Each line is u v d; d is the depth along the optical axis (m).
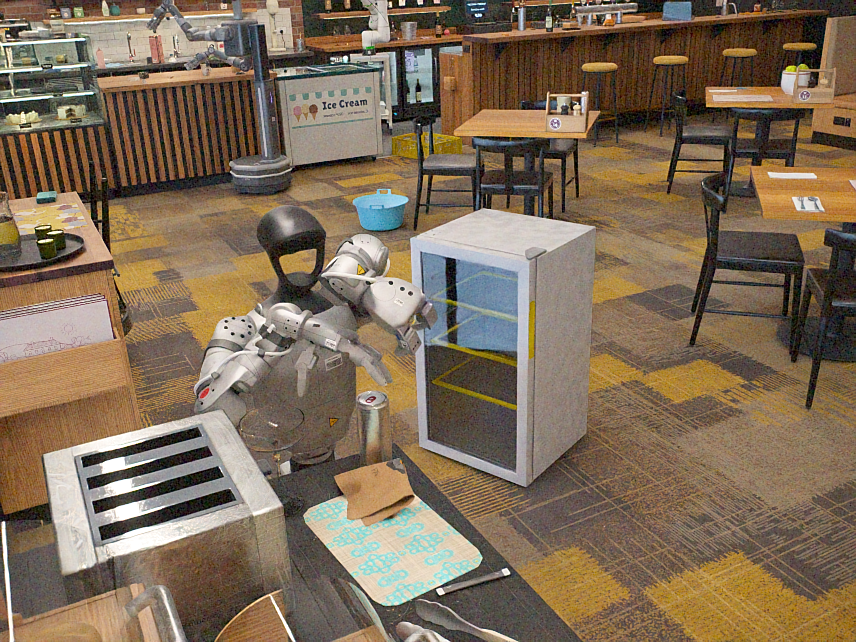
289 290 1.569
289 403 1.594
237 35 6.561
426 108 10.157
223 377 1.377
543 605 1.156
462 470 3.087
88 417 2.796
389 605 1.166
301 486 1.443
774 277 4.809
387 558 1.257
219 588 1.069
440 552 1.266
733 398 3.515
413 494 1.336
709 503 2.847
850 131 7.752
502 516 2.821
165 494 1.101
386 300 1.313
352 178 7.460
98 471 1.158
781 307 4.399
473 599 1.171
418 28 10.389
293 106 7.492
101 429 2.831
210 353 1.475
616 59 9.020
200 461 1.173
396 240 5.718
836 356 3.793
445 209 6.401
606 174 7.260
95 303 2.570
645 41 9.115
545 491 2.945
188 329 4.409
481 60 8.280
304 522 1.349
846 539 2.648
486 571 1.224
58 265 2.611
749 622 2.334
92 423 2.810
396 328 1.309
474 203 5.740
